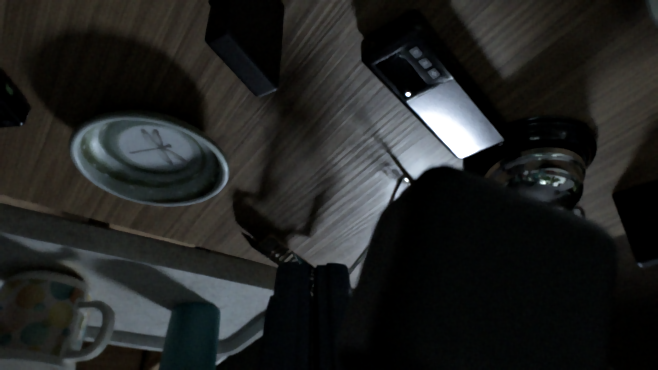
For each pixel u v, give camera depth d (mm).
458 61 284
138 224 442
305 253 485
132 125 324
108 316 500
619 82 305
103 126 321
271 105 321
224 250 480
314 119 331
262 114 328
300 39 279
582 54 288
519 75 300
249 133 343
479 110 298
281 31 249
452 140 320
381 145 352
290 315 142
